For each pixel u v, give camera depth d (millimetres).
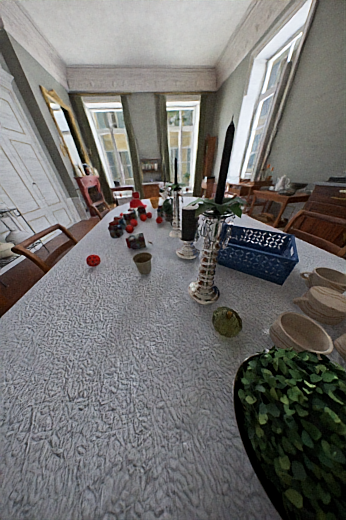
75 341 373
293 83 2064
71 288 550
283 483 128
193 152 5264
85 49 2970
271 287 499
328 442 116
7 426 249
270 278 515
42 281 595
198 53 3255
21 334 395
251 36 2643
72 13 2304
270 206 2525
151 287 532
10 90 2283
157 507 182
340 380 142
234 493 187
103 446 226
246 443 190
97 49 2988
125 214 1122
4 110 2174
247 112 3121
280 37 2277
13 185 2175
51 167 3061
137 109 4153
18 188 2251
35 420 254
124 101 3891
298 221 1742
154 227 1112
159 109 4218
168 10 2348
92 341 370
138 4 2239
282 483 129
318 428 125
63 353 349
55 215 3018
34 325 418
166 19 2485
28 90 2486
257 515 175
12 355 350
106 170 5067
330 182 1394
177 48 3087
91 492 193
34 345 369
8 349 362
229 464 206
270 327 370
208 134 4477
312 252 674
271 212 2718
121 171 5252
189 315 421
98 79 3662
